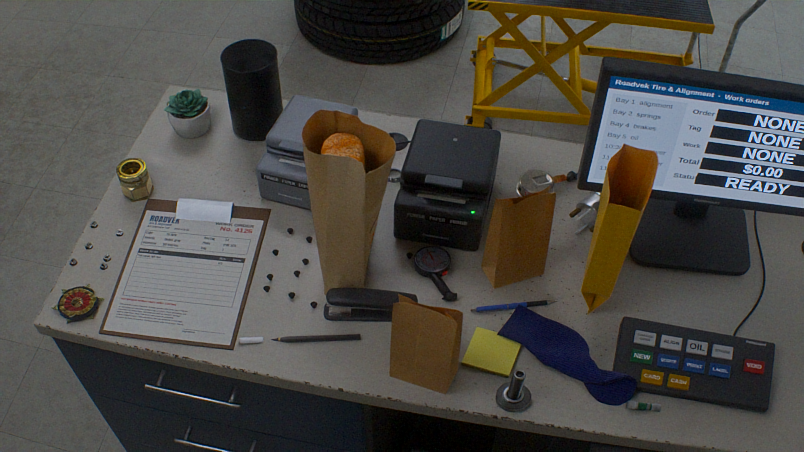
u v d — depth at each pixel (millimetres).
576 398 1398
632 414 1380
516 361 1442
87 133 3065
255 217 1619
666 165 1464
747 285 1547
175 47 3375
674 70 1351
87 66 3303
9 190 2886
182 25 3466
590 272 1408
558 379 1421
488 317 1496
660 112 1389
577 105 2933
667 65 1361
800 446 1337
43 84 3237
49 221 2802
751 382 1390
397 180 1680
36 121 3105
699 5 2605
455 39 3426
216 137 1753
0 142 3034
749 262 1561
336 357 1440
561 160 1732
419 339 1309
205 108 1736
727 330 1484
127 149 3016
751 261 1582
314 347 1451
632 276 1556
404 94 3214
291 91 3215
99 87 3224
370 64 3318
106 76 3264
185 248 1569
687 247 1580
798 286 1547
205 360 1428
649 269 1567
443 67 3316
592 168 1491
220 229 1599
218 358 1431
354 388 1404
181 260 1552
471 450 1956
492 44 3157
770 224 1641
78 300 1471
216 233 1593
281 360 1433
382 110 3158
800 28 3586
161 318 1472
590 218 1600
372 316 1483
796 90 1334
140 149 1729
